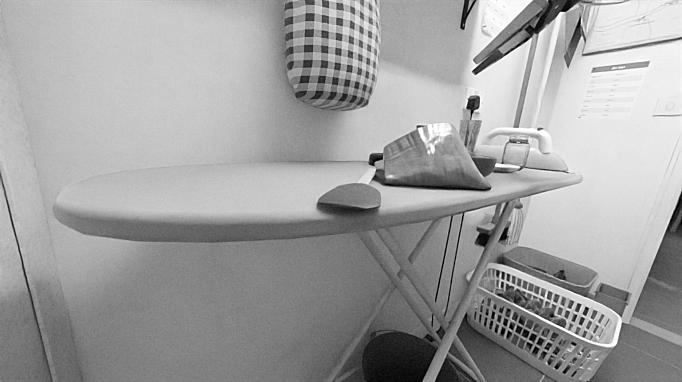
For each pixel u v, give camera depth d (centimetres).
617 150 133.4
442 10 74.0
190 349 51.6
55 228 35.8
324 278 69.9
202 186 25.0
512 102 116.9
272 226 17.9
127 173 29.1
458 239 109.9
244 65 45.6
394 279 65.1
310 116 56.0
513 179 47.4
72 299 38.7
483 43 91.0
